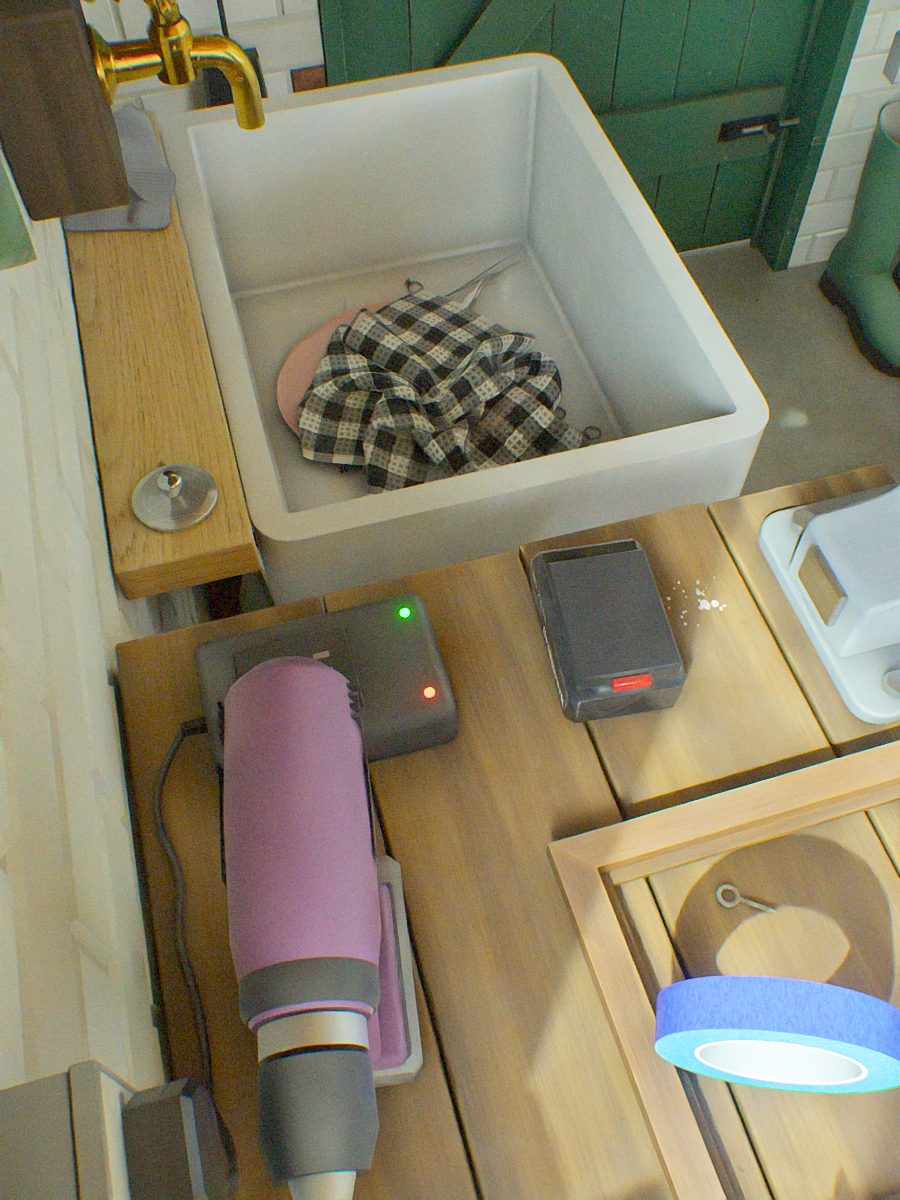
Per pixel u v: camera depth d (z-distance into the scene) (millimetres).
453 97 1236
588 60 1875
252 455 923
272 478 909
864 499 788
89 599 729
